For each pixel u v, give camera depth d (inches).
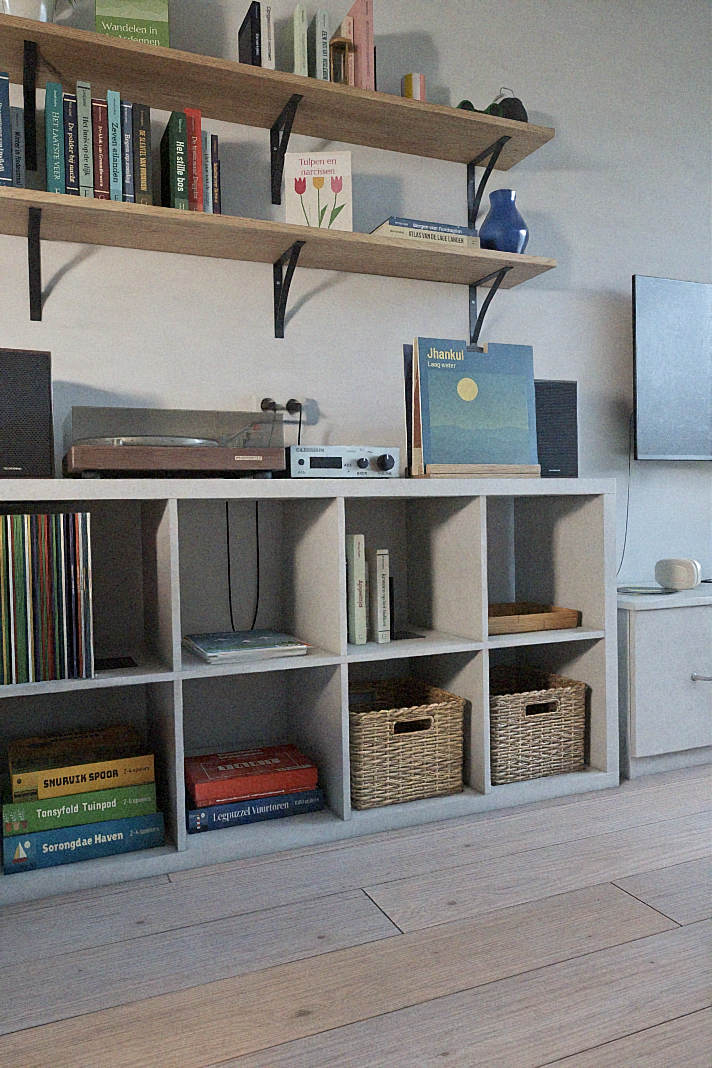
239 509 79.57
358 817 68.11
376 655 68.28
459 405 73.27
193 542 77.81
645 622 79.91
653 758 82.23
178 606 61.60
